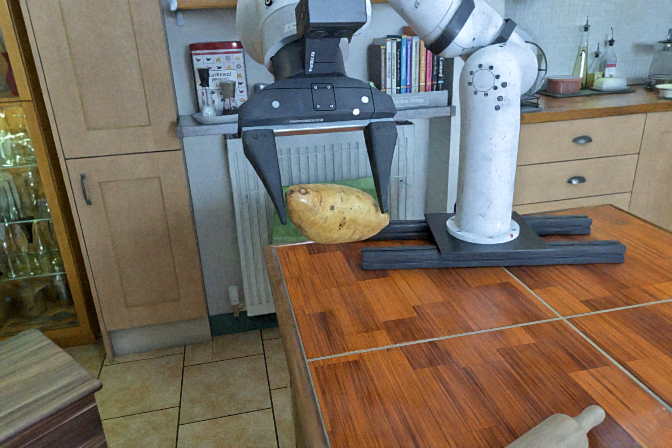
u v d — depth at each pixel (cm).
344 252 93.4
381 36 197.3
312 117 41.6
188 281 206.7
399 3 82.3
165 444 169.9
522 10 242.3
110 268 197.7
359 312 74.3
